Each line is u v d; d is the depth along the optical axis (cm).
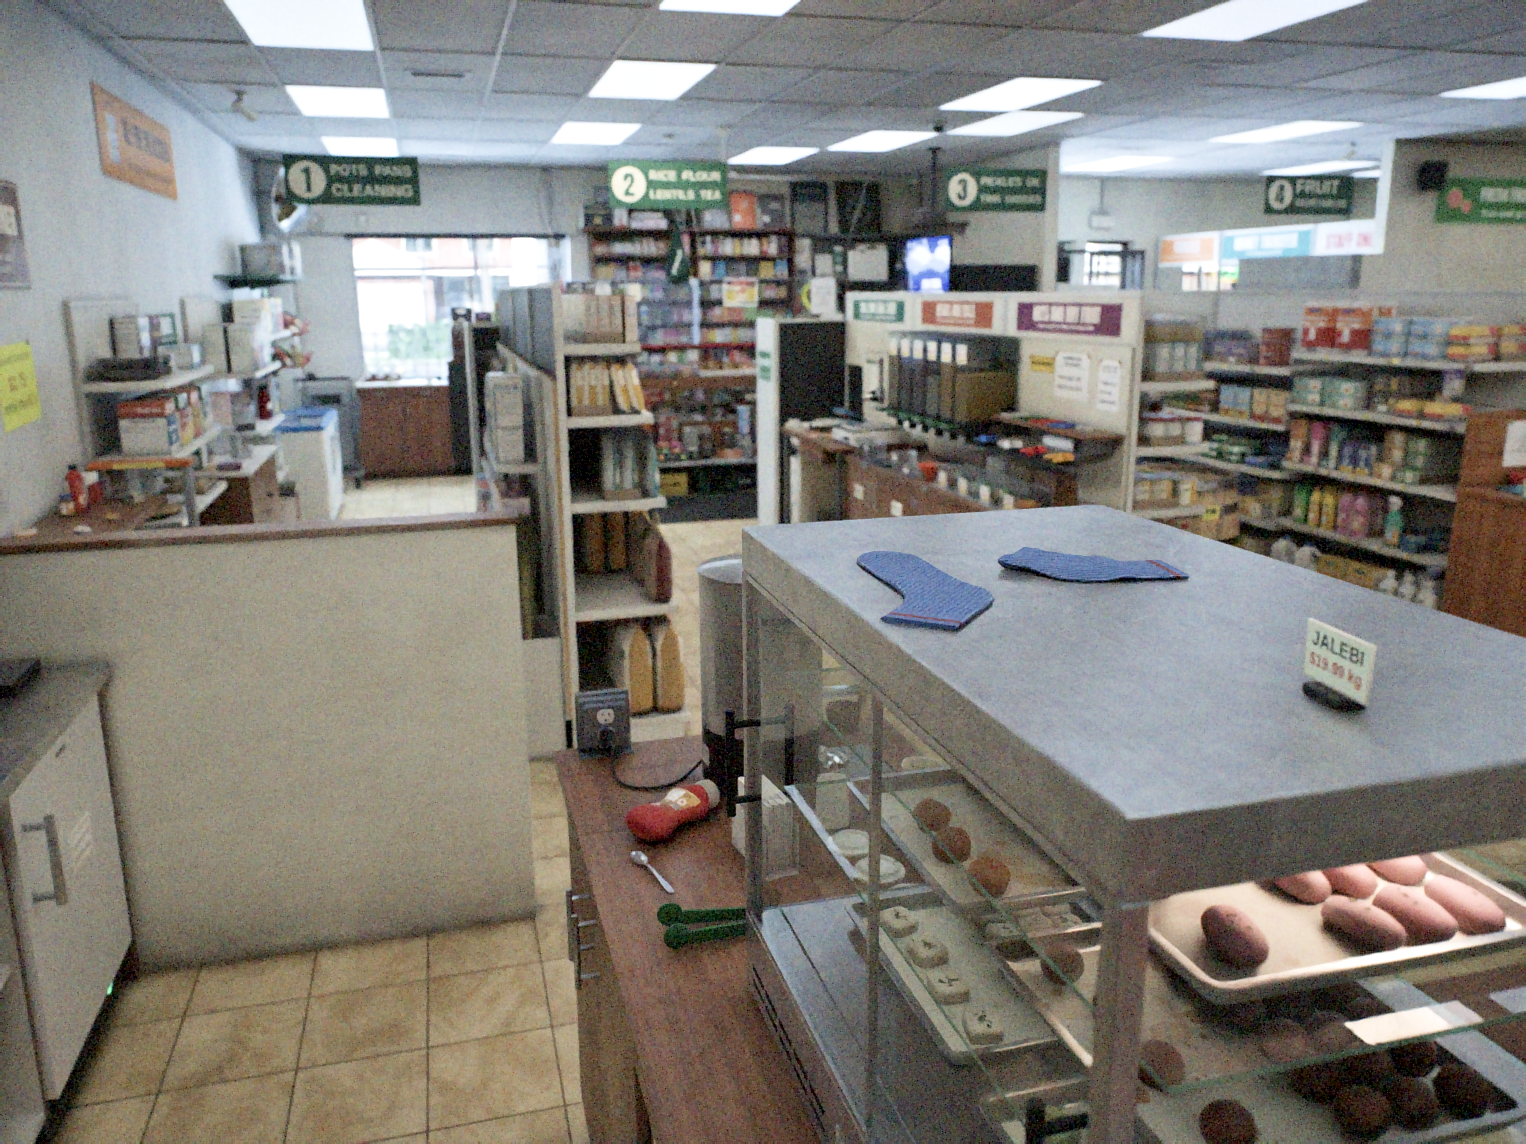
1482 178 1032.9
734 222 1224.5
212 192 864.8
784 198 1242.1
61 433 481.1
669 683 471.1
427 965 322.1
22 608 291.8
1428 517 618.2
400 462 1161.5
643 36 576.9
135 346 559.9
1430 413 568.2
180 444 549.8
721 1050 144.3
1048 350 559.9
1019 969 108.7
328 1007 303.5
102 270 558.4
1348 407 619.1
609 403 444.1
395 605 316.1
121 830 309.8
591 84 704.2
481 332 772.8
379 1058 283.1
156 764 308.5
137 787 308.5
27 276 450.8
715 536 880.7
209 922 321.3
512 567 322.4
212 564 301.5
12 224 438.4
